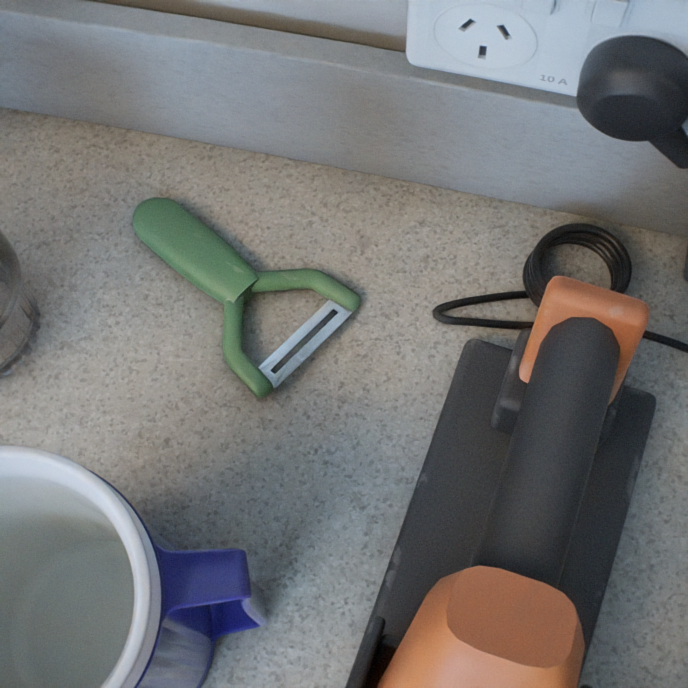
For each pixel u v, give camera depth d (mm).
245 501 459
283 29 457
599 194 482
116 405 476
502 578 318
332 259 500
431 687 307
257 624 432
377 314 489
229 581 331
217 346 485
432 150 480
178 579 325
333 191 513
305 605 442
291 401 475
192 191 515
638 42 343
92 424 473
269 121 489
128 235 507
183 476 463
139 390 478
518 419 373
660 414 469
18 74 499
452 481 444
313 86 452
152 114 508
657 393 472
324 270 498
